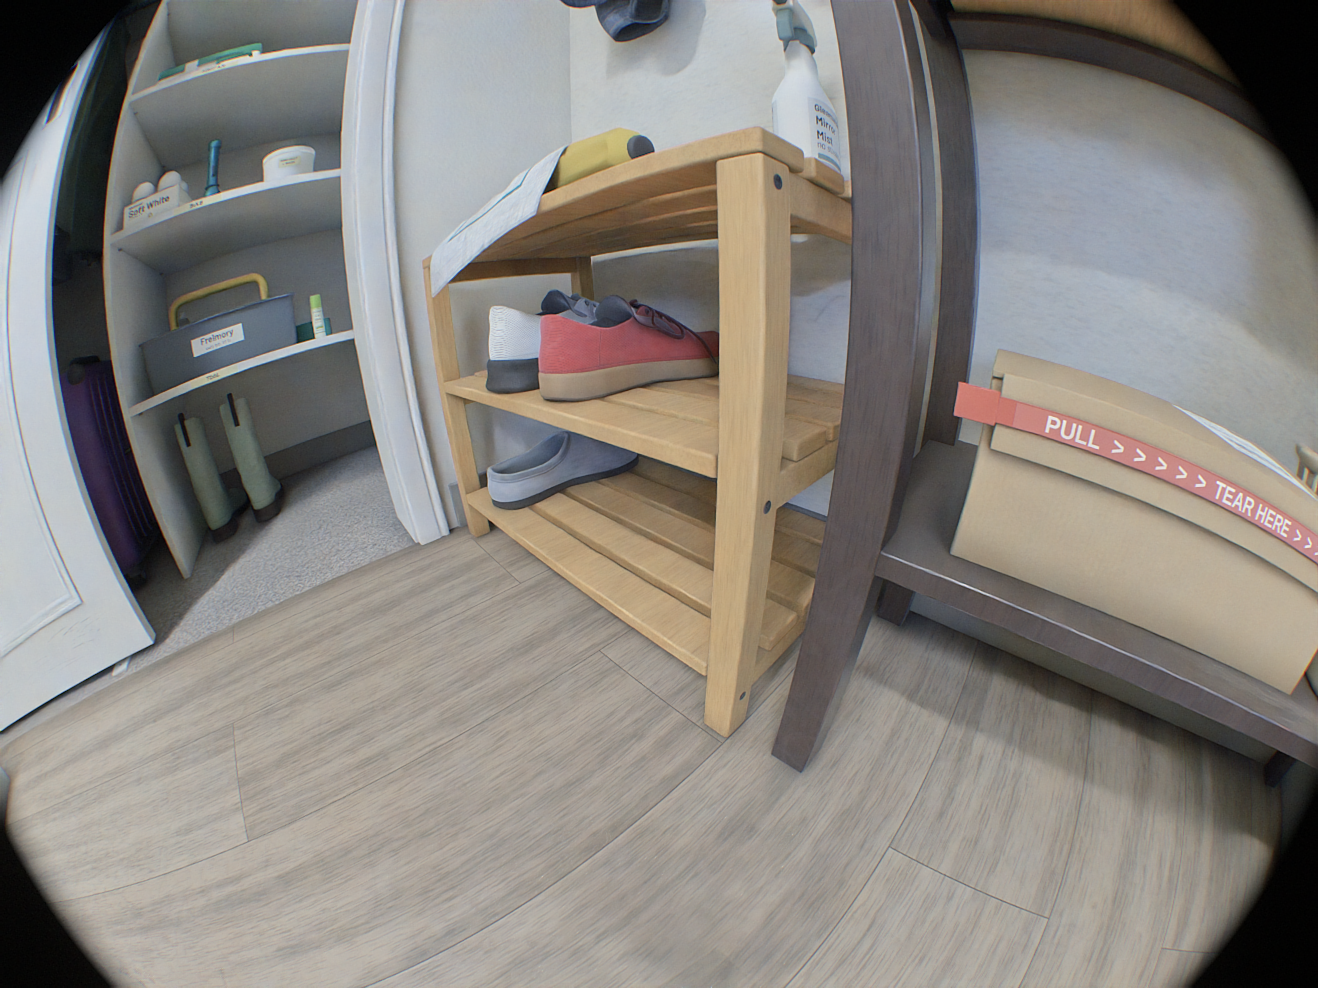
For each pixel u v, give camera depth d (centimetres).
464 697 41.4
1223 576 8.2
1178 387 19.3
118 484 46.4
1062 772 24.8
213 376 53.8
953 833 24.0
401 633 49.8
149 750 23.4
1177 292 16.1
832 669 26.3
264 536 73.0
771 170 17.5
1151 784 17.7
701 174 21.4
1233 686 6.4
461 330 64.4
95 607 28.2
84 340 41.3
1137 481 11.7
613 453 69.7
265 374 93.4
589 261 69.0
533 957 18.8
